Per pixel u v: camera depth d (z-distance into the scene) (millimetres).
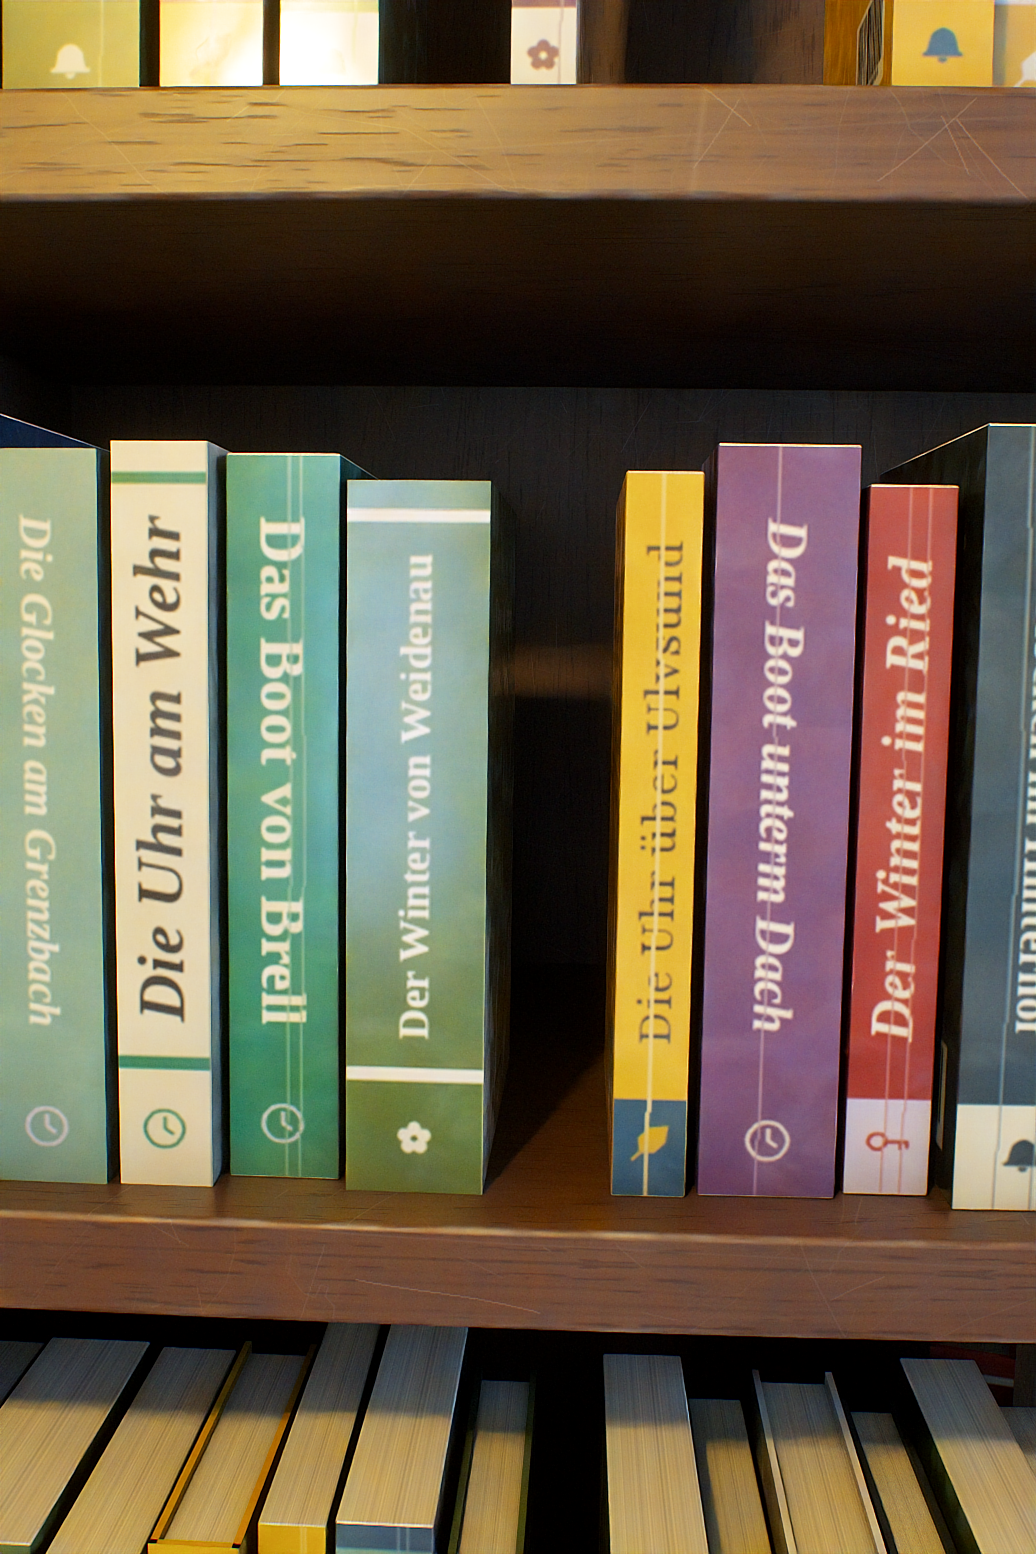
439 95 335
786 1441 470
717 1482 457
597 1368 659
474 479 622
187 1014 381
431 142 337
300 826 383
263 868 384
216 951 386
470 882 375
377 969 379
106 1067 384
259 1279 366
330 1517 413
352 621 370
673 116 334
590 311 462
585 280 419
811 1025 378
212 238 376
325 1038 388
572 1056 506
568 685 629
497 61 605
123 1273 367
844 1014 389
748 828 374
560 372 579
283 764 381
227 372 589
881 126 332
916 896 377
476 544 367
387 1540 405
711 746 372
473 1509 440
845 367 556
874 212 343
